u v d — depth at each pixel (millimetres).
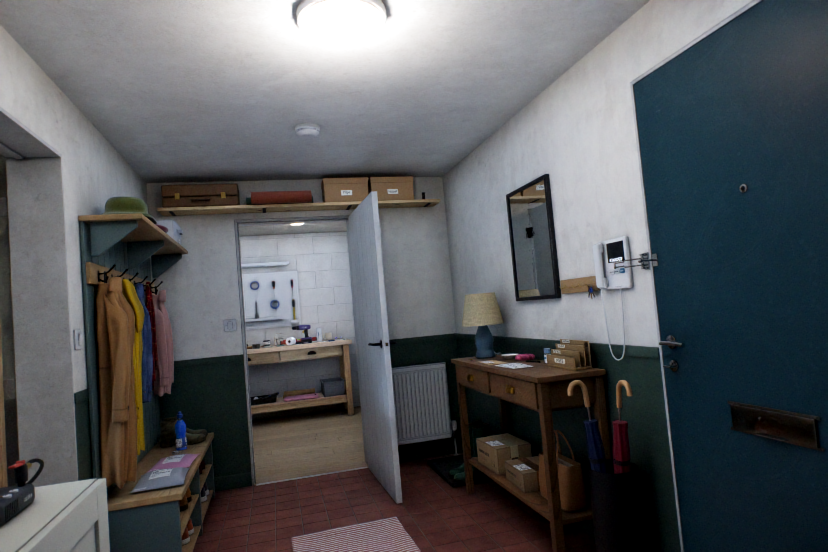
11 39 1930
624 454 2177
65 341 2271
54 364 2255
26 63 2042
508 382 2706
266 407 6243
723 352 1829
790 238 1567
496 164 3499
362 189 4203
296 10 1918
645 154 2134
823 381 1501
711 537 1938
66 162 2387
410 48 2272
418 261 4468
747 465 1766
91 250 2515
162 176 3857
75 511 1064
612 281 2361
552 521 2377
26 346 2234
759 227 1663
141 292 3061
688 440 2014
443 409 4337
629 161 2232
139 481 2640
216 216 4097
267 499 3678
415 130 3326
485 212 3728
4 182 2360
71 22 1876
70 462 2243
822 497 1527
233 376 4043
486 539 2770
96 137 2851
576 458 2795
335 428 5792
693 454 1995
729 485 1843
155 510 2475
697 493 1989
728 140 1751
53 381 2249
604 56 2344
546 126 2858
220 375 4021
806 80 1489
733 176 1742
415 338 4406
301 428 5944
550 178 2855
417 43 2234
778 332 1625
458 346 4469
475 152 3828
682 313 2000
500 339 3612
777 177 1593
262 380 6764
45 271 2271
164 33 1996
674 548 2130
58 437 2239
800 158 1521
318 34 1937
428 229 4510
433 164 4157
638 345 2257
